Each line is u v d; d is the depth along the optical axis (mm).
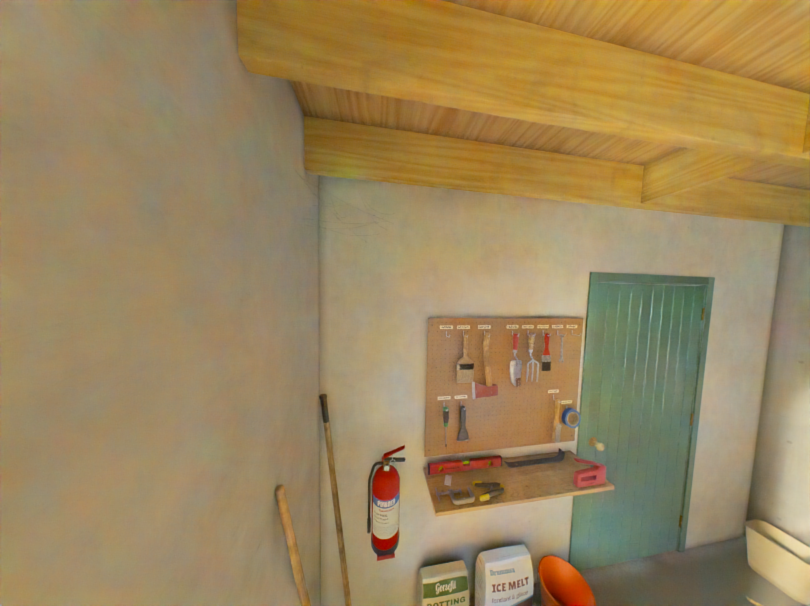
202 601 356
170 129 291
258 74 504
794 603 1344
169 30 288
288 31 440
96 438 217
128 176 243
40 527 182
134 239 250
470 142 927
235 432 436
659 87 593
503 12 504
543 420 1309
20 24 168
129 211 244
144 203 260
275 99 589
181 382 312
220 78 383
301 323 817
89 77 209
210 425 369
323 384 1106
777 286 1591
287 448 699
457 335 1181
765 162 744
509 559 1194
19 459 170
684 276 1433
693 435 1542
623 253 1355
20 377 170
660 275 1399
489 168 949
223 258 395
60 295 191
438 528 1269
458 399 1208
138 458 257
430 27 484
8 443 165
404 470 1210
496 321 1214
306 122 819
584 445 1389
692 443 1545
